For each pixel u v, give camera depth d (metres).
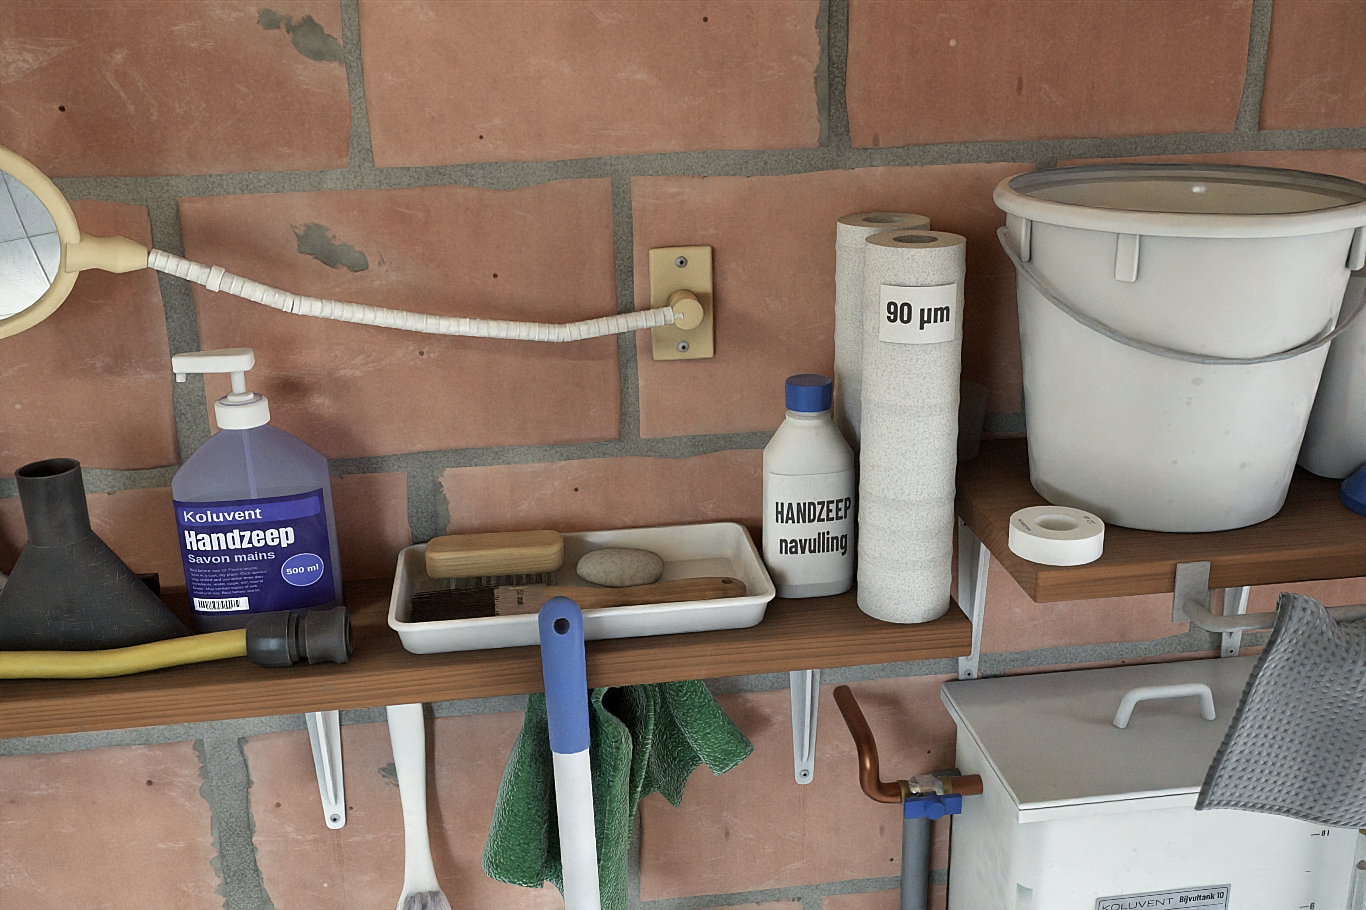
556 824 1.051
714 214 0.928
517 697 1.033
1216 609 1.088
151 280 0.894
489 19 0.868
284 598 0.892
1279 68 0.946
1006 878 0.962
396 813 1.049
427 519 0.974
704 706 0.997
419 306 0.921
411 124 0.883
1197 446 0.801
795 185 0.929
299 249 0.898
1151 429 0.803
